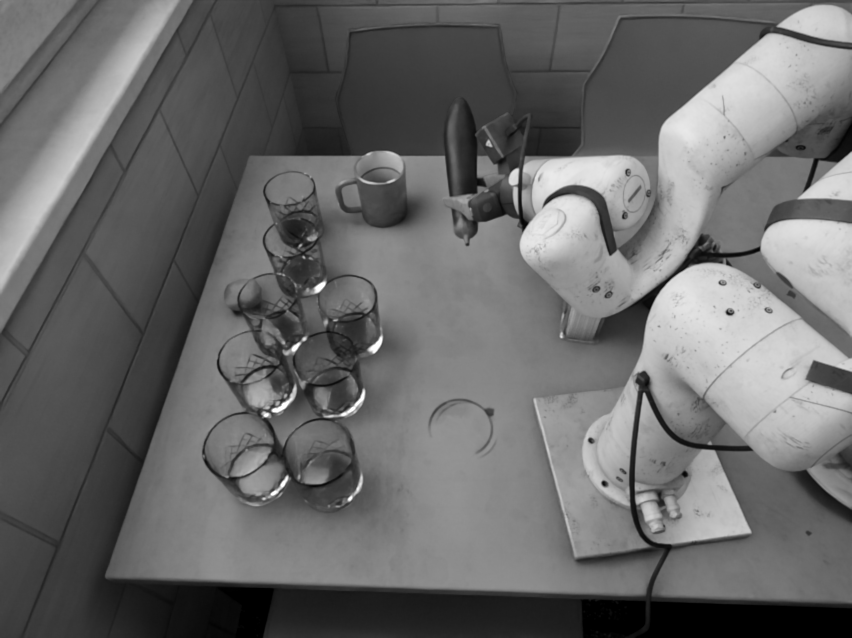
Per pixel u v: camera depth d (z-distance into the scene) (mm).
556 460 694
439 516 672
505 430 734
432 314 847
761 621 859
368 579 633
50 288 665
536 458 711
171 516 680
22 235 596
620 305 592
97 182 750
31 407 638
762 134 492
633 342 809
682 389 501
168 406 767
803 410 393
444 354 805
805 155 561
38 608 653
